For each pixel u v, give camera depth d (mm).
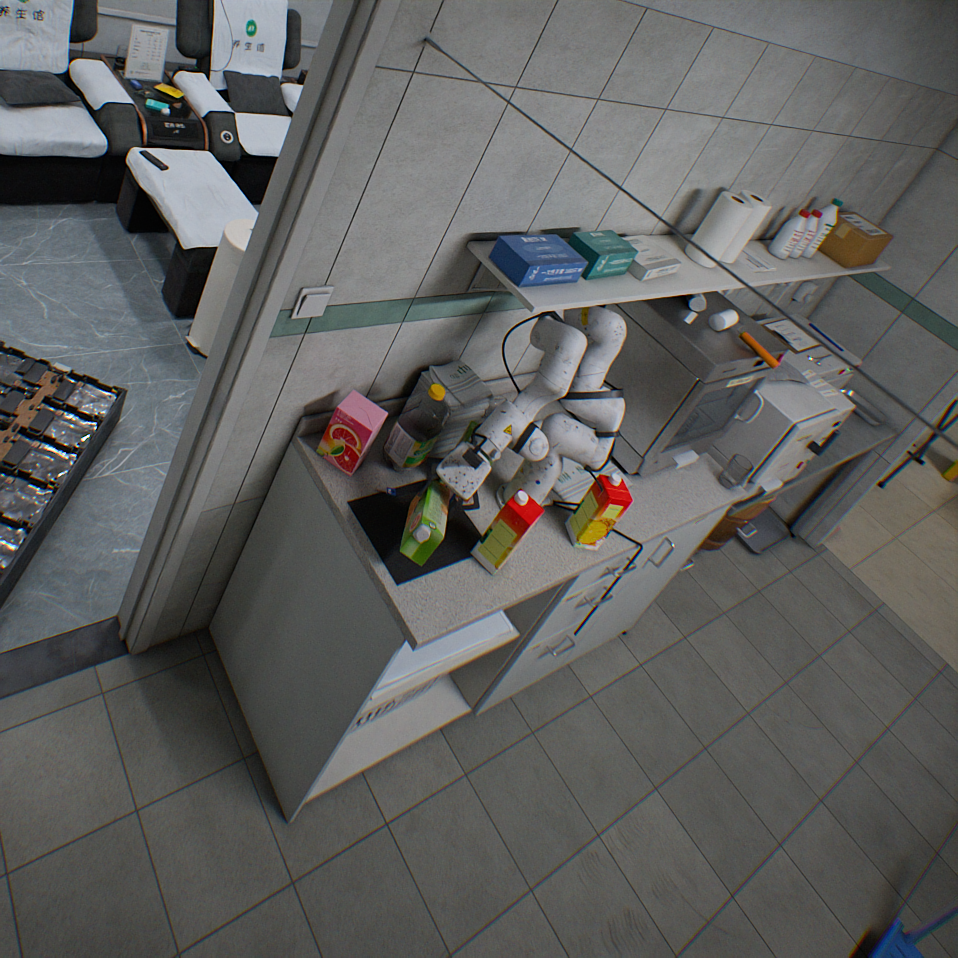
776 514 3957
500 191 1928
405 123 1620
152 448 2908
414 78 1561
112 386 3093
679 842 2374
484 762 2367
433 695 2375
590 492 2053
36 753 1978
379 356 2062
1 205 3812
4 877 1759
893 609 3659
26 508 2376
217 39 4751
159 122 4137
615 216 2295
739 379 2333
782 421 2503
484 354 2354
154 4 5581
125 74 4470
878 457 3611
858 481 3672
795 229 2808
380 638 1758
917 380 3492
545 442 1870
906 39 2658
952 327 3393
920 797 2826
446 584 1815
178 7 4696
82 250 3744
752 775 2656
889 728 3045
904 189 3524
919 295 3490
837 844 2554
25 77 3932
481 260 1935
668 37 1930
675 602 3200
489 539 1874
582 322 2001
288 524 2062
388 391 2186
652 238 2451
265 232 1672
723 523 3340
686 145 2277
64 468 2540
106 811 1929
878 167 3196
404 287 1945
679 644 3022
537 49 1703
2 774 1916
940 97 3115
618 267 2090
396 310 1984
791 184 2833
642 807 2424
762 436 2552
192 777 2056
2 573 2169
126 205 3955
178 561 2105
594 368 1993
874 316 3629
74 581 2382
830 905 2377
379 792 2189
